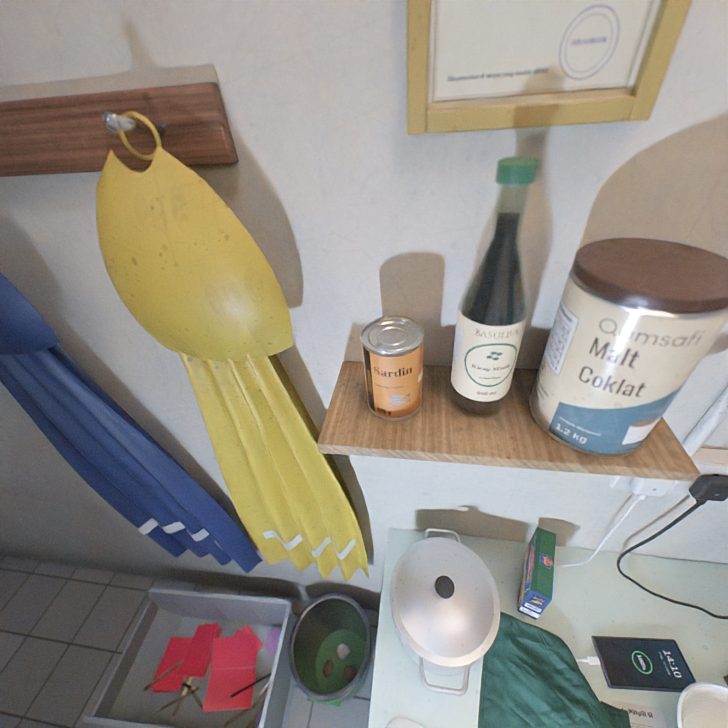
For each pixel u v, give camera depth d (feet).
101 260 1.594
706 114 0.986
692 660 2.124
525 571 2.432
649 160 1.072
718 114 0.983
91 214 1.453
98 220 1.186
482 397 1.330
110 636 4.409
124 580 4.917
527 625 2.251
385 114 1.091
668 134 1.026
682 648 2.170
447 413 1.450
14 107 1.172
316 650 4.061
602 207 1.172
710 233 1.176
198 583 4.789
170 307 1.273
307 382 1.920
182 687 3.970
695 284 0.889
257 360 1.547
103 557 4.631
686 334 0.897
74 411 2.002
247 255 1.190
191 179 1.077
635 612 2.327
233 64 1.065
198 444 2.490
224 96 1.121
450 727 1.975
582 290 1.016
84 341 1.962
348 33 0.983
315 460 2.087
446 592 2.032
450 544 2.372
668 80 0.953
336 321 1.628
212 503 2.729
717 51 0.905
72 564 5.081
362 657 4.063
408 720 2.004
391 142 1.137
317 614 3.833
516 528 2.619
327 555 3.127
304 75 1.057
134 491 2.630
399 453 1.332
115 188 1.105
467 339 1.213
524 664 2.120
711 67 0.925
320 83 1.064
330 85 1.064
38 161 1.278
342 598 3.723
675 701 1.994
